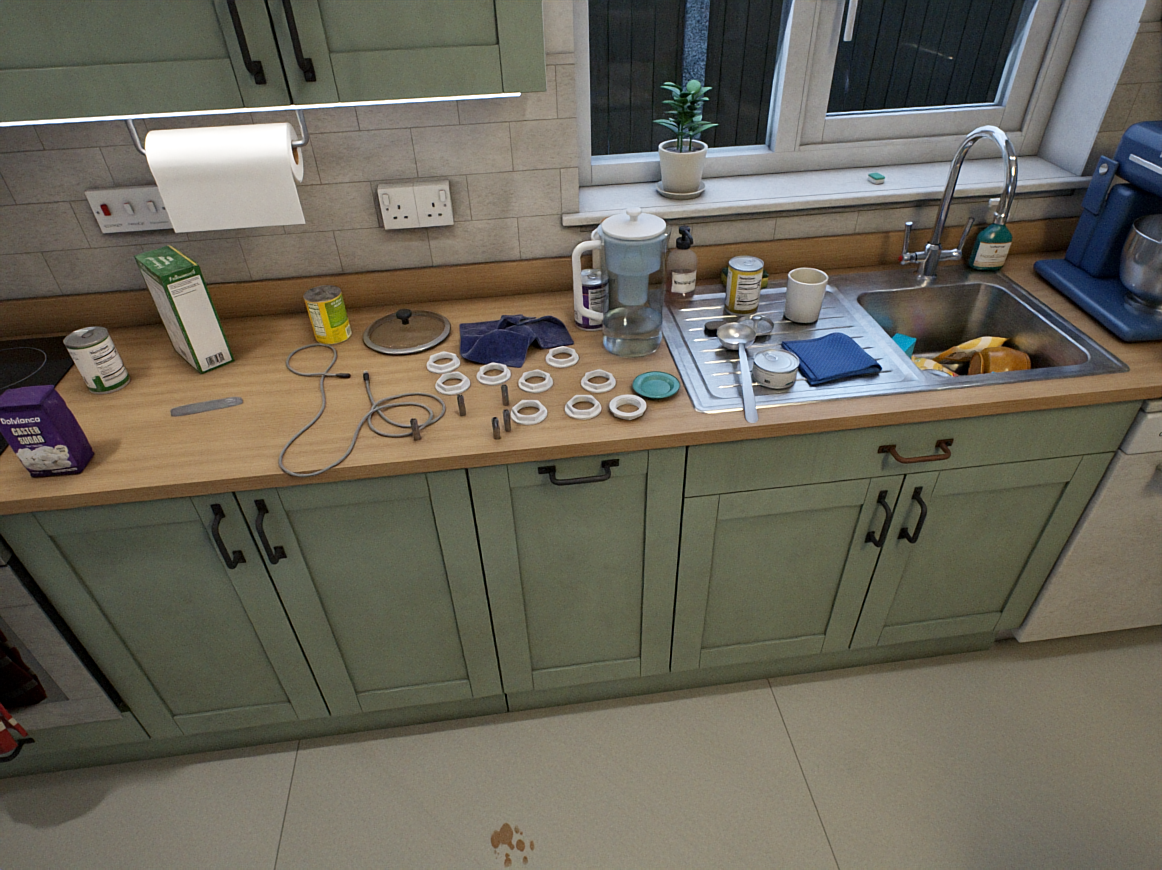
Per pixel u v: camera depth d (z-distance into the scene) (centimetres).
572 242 165.8
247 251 157.5
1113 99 161.6
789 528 149.8
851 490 144.2
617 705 185.3
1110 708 181.2
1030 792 165.4
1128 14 155.0
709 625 166.5
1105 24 160.9
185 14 104.5
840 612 168.7
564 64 143.0
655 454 131.8
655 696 187.0
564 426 129.4
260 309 164.5
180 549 132.0
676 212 162.4
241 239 155.7
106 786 172.0
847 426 131.0
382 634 153.7
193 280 137.2
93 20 103.5
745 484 139.4
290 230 155.9
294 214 129.8
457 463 124.7
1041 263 168.9
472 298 169.6
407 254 162.5
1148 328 144.2
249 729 174.5
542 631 160.0
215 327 144.0
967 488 148.2
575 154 153.9
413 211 153.4
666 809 164.4
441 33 110.1
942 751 173.5
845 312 160.6
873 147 178.3
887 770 170.2
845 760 172.4
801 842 158.2
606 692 184.4
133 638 144.7
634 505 140.0
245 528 130.1
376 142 147.3
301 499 127.7
